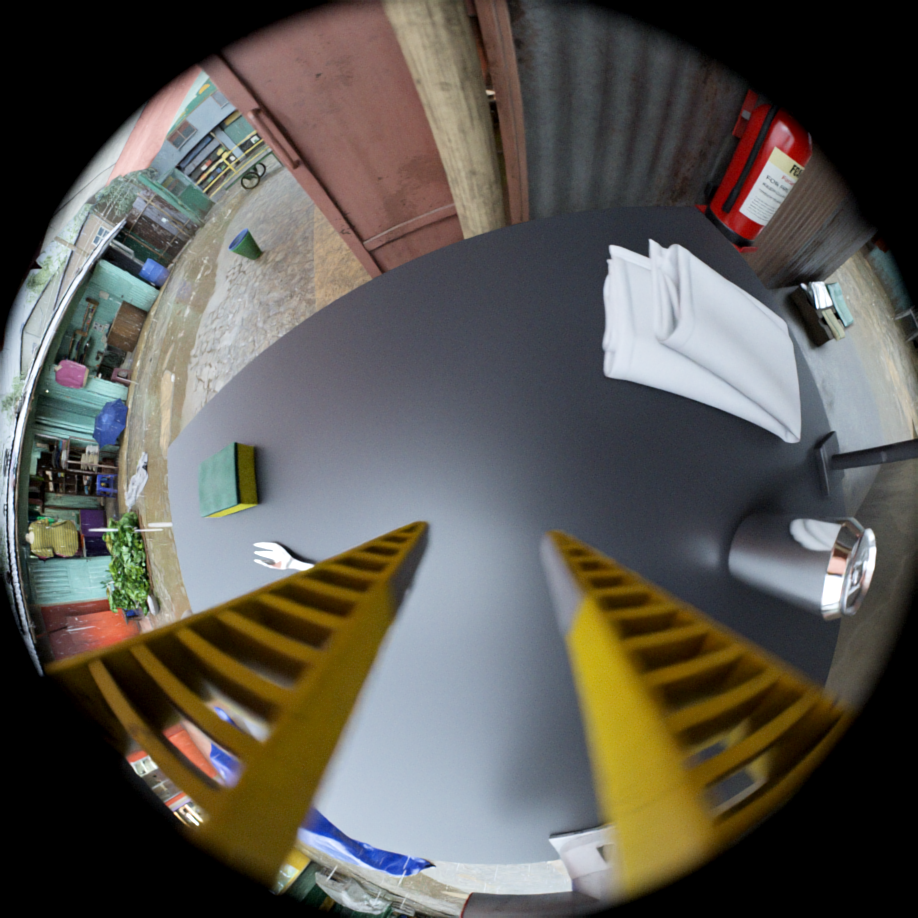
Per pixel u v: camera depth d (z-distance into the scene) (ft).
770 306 0.511
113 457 7.852
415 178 1.116
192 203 7.682
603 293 0.661
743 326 0.411
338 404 0.783
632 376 0.564
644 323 0.513
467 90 0.394
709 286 0.403
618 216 0.677
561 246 0.705
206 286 6.260
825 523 0.204
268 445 0.833
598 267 0.672
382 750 0.615
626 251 0.528
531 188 1.088
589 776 0.456
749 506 0.502
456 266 0.766
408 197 1.249
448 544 0.668
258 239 5.661
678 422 0.583
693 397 0.537
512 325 0.703
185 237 9.327
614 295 0.537
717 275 0.391
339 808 0.583
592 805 0.404
